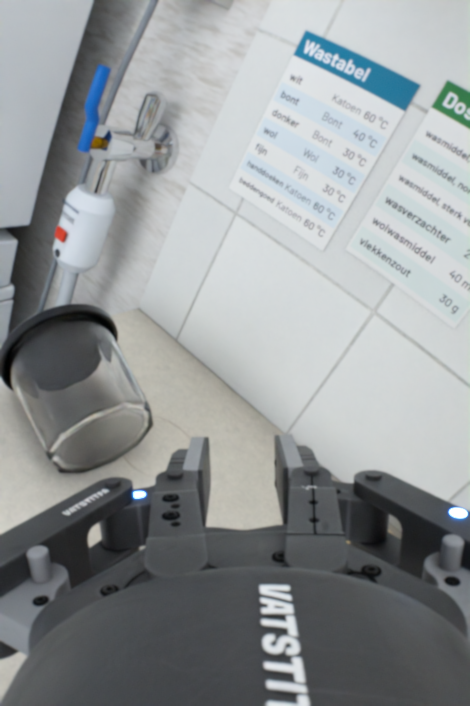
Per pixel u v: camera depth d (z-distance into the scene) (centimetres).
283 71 34.4
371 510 13.0
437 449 36.5
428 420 36.3
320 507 10.8
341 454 41.7
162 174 44.5
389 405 37.9
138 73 42.6
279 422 44.4
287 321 40.9
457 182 30.1
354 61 31.1
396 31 29.0
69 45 36.0
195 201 42.5
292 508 10.8
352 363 38.7
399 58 29.5
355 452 40.8
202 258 43.9
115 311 53.5
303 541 8.9
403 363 36.2
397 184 32.4
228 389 46.1
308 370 41.2
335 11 30.7
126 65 35.9
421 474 37.9
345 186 34.6
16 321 66.0
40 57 34.8
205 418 41.4
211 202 41.6
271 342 42.4
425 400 36.0
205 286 44.7
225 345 45.4
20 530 10.7
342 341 38.6
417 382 36.0
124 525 13.2
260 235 40.0
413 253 33.3
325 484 13.2
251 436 42.2
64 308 29.6
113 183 48.3
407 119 30.7
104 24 43.0
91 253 43.2
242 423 43.0
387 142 32.0
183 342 48.2
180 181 43.6
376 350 37.2
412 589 8.3
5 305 51.9
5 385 34.1
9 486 28.0
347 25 30.6
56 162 52.3
